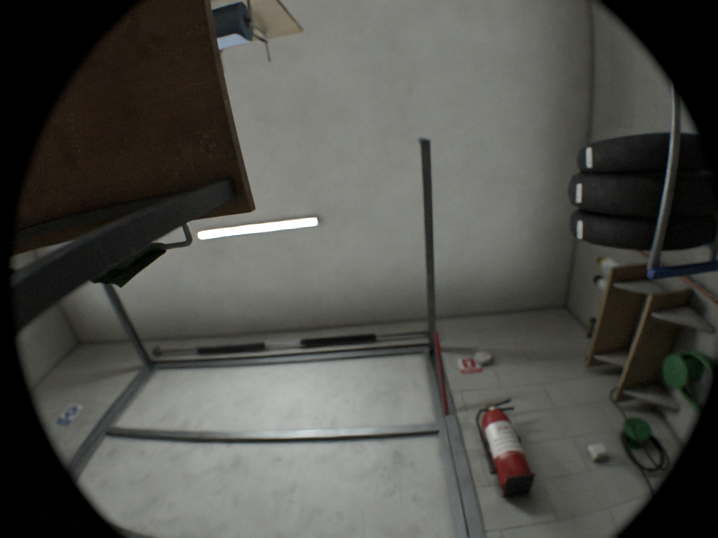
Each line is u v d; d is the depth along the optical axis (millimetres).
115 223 352
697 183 845
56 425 1845
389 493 1416
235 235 2317
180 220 457
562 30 1663
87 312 2683
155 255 675
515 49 1736
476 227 2246
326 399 2004
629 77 1451
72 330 2787
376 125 1965
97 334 2797
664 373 1323
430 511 1315
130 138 603
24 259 2278
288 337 2609
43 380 2326
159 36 516
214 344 2634
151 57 533
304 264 2409
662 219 905
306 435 1741
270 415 1930
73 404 2057
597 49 1655
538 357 2046
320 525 1309
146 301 2602
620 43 1428
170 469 1611
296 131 1990
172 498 1450
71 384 2276
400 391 1993
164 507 1401
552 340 2175
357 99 1899
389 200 2176
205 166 630
